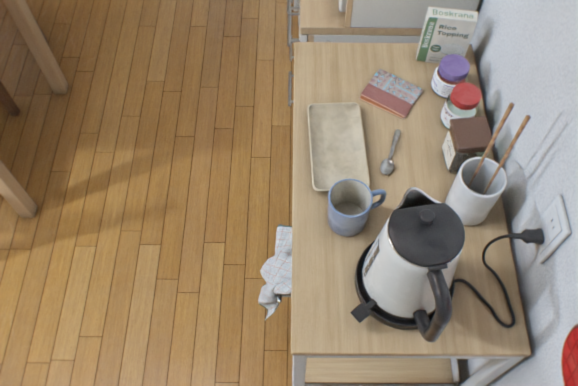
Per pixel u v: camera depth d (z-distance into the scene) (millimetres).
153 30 2579
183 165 2233
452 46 1282
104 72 2457
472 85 1186
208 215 2128
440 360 1419
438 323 862
